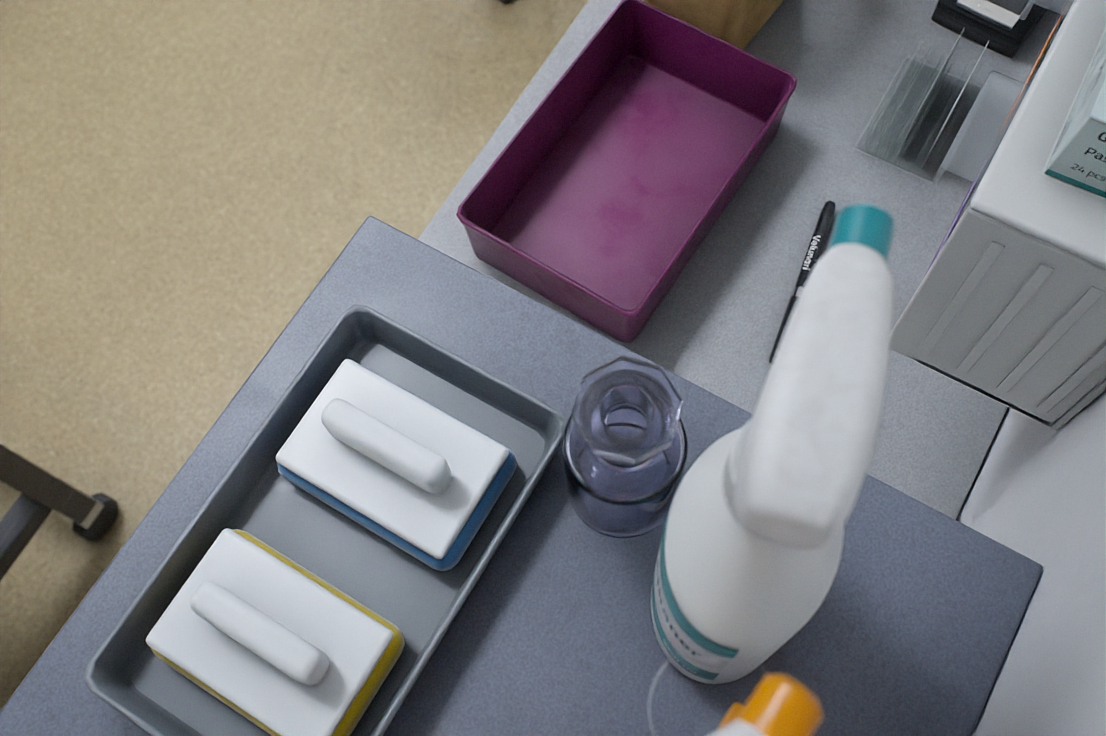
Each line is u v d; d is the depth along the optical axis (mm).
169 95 1937
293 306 1758
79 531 1568
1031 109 464
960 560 460
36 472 1386
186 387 1711
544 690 447
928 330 549
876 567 460
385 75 1931
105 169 1881
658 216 805
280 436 487
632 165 823
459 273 525
